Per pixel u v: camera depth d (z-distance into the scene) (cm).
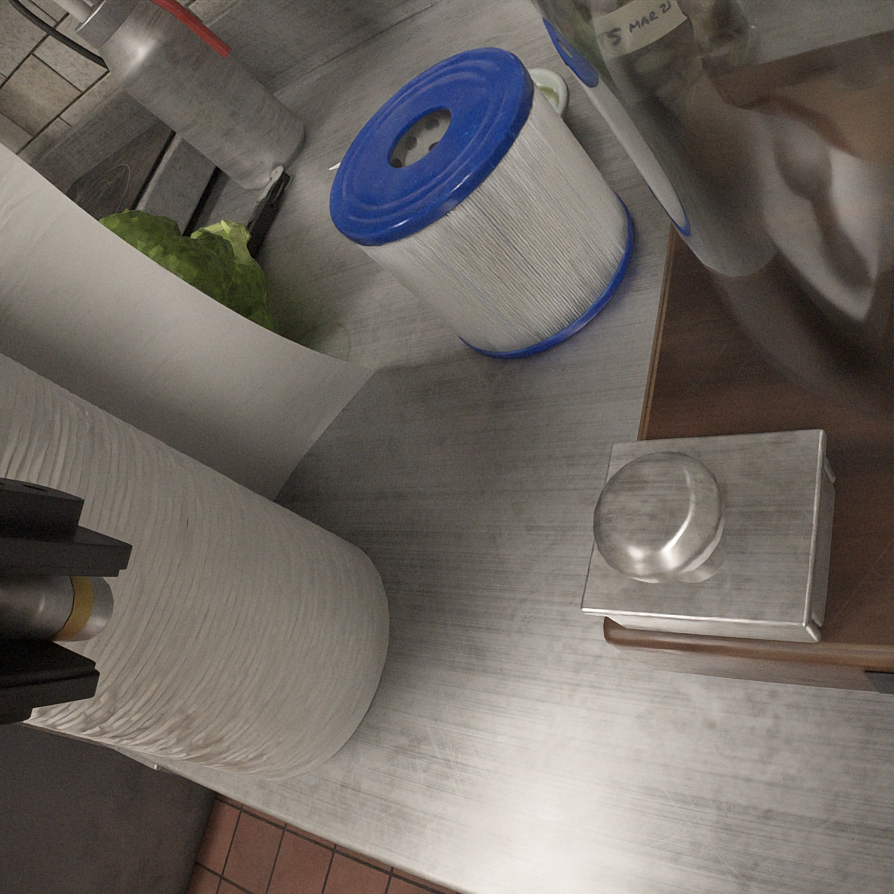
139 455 28.1
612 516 18.6
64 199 28.9
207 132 61.7
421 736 31.9
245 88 61.3
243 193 70.3
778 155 27.5
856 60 26.9
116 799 150.3
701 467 18.1
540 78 44.3
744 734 24.0
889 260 22.9
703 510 17.4
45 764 139.0
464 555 34.8
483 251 31.9
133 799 153.3
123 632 25.8
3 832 131.2
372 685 34.3
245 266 47.7
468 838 28.4
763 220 26.7
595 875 24.9
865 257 23.5
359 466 42.1
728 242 27.3
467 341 39.1
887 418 20.9
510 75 30.5
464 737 30.6
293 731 32.2
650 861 24.0
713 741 24.5
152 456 28.8
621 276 35.6
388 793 31.6
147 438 29.9
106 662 25.8
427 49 60.2
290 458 44.9
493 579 33.2
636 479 18.6
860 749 21.5
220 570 28.8
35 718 26.6
